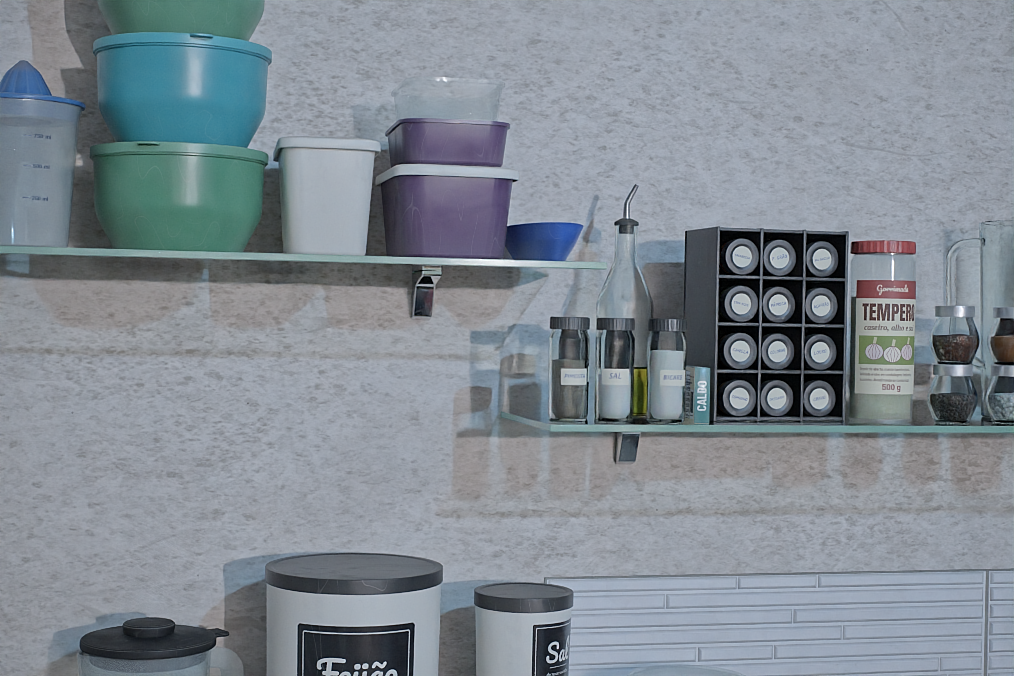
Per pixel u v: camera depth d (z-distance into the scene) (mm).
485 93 1900
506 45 1905
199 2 1608
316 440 1860
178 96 1596
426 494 1890
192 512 1830
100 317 1804
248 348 1841
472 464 1902
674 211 1955
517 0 1907
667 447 1957
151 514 1819
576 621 1925
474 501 1903
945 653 2038
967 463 2048
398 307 1880
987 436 2054
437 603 1703
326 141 1646
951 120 2036
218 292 1833
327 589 1629
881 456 2021
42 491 1792
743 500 1980
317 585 1631
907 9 2020
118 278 1807
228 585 1840
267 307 1845
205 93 1604
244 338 1840
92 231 1800
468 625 1904
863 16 2007
